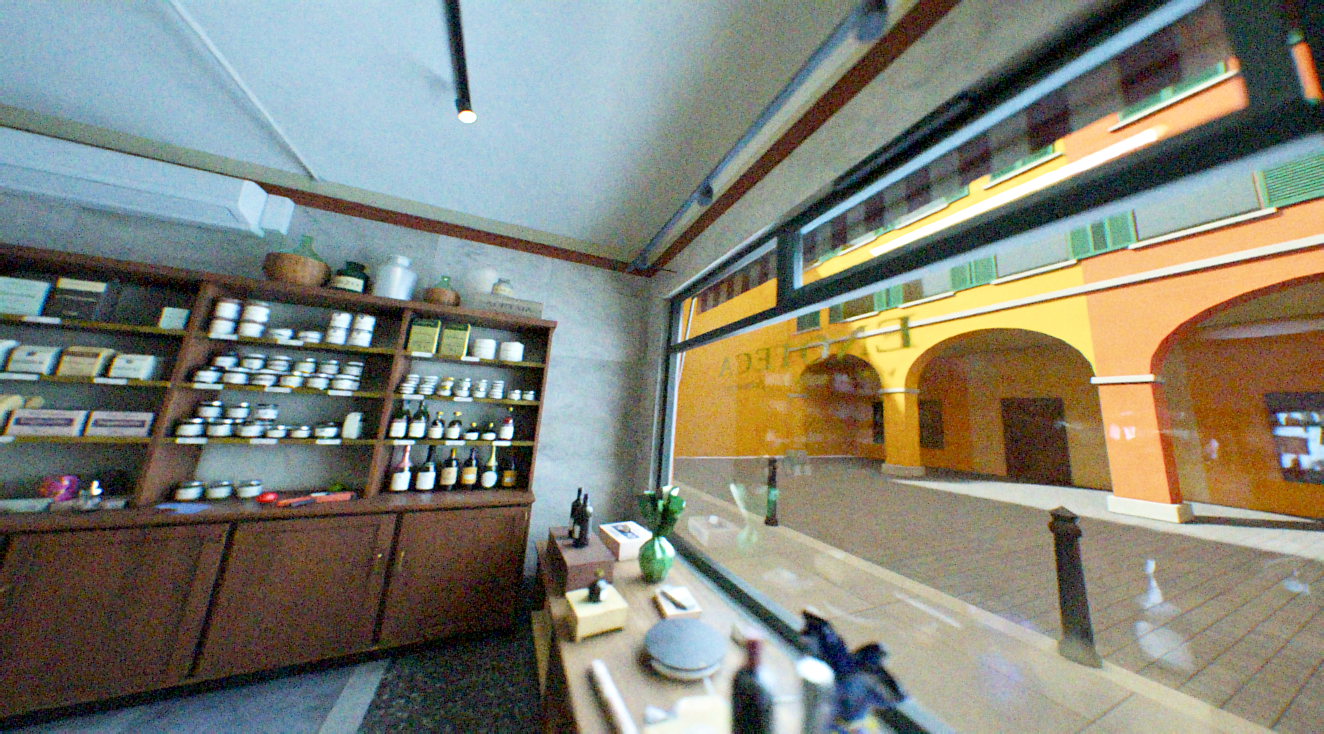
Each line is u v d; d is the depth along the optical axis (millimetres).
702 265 2004
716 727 640
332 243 1999
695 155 1833
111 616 1262
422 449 2031
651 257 2818
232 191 1690
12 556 1192
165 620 1310
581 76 1429
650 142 1759
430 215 2219
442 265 2210
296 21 1268
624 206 2273
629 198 2201
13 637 1175
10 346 1370
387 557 1588
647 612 1303
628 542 1777
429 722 1278
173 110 1628
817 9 1162
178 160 1789
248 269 1842
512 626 1763
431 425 1875
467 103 1505
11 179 1488
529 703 1379
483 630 1746
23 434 1340
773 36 1249
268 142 1794
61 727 1198
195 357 1571
